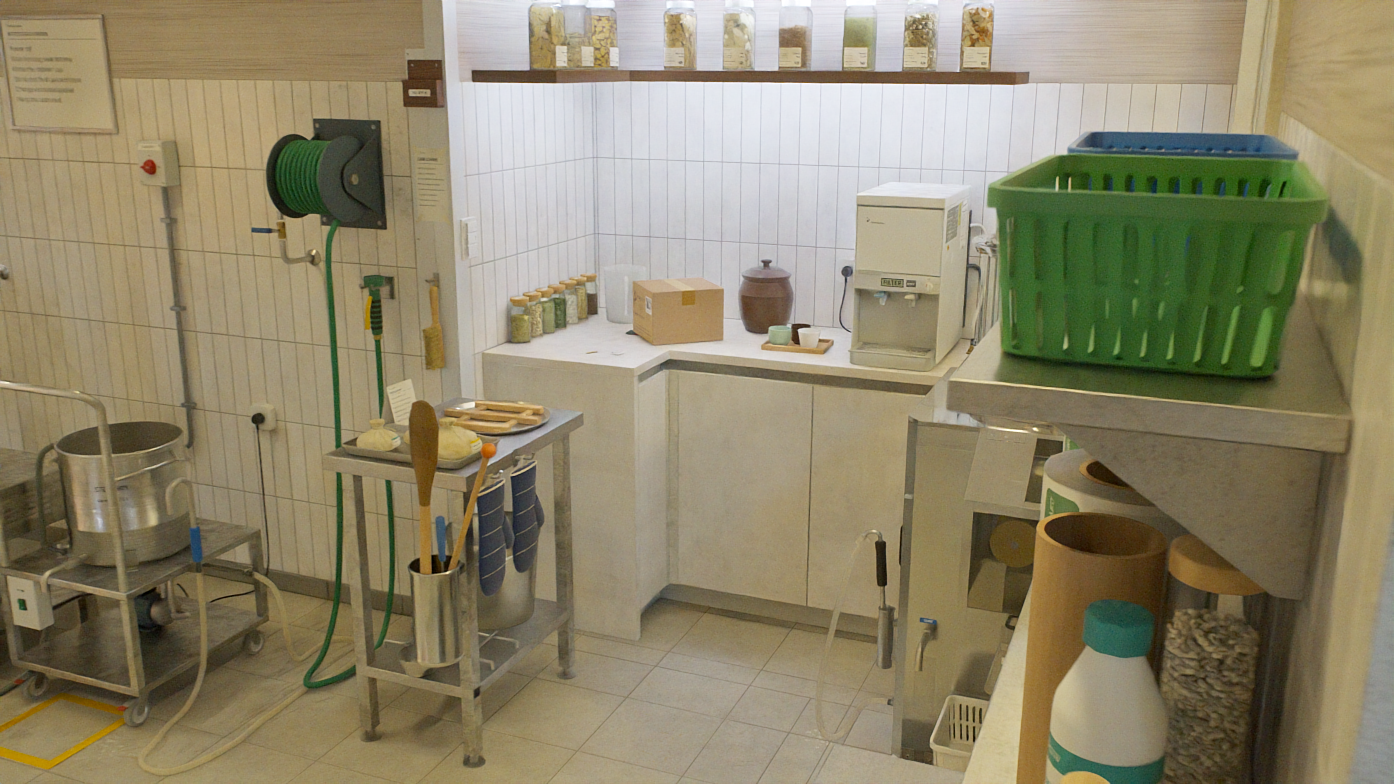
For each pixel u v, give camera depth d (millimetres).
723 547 3876
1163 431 634
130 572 3287
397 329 3692
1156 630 827
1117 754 719
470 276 3643
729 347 3812
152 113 3855
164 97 3821
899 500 3607
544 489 3778
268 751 3173
